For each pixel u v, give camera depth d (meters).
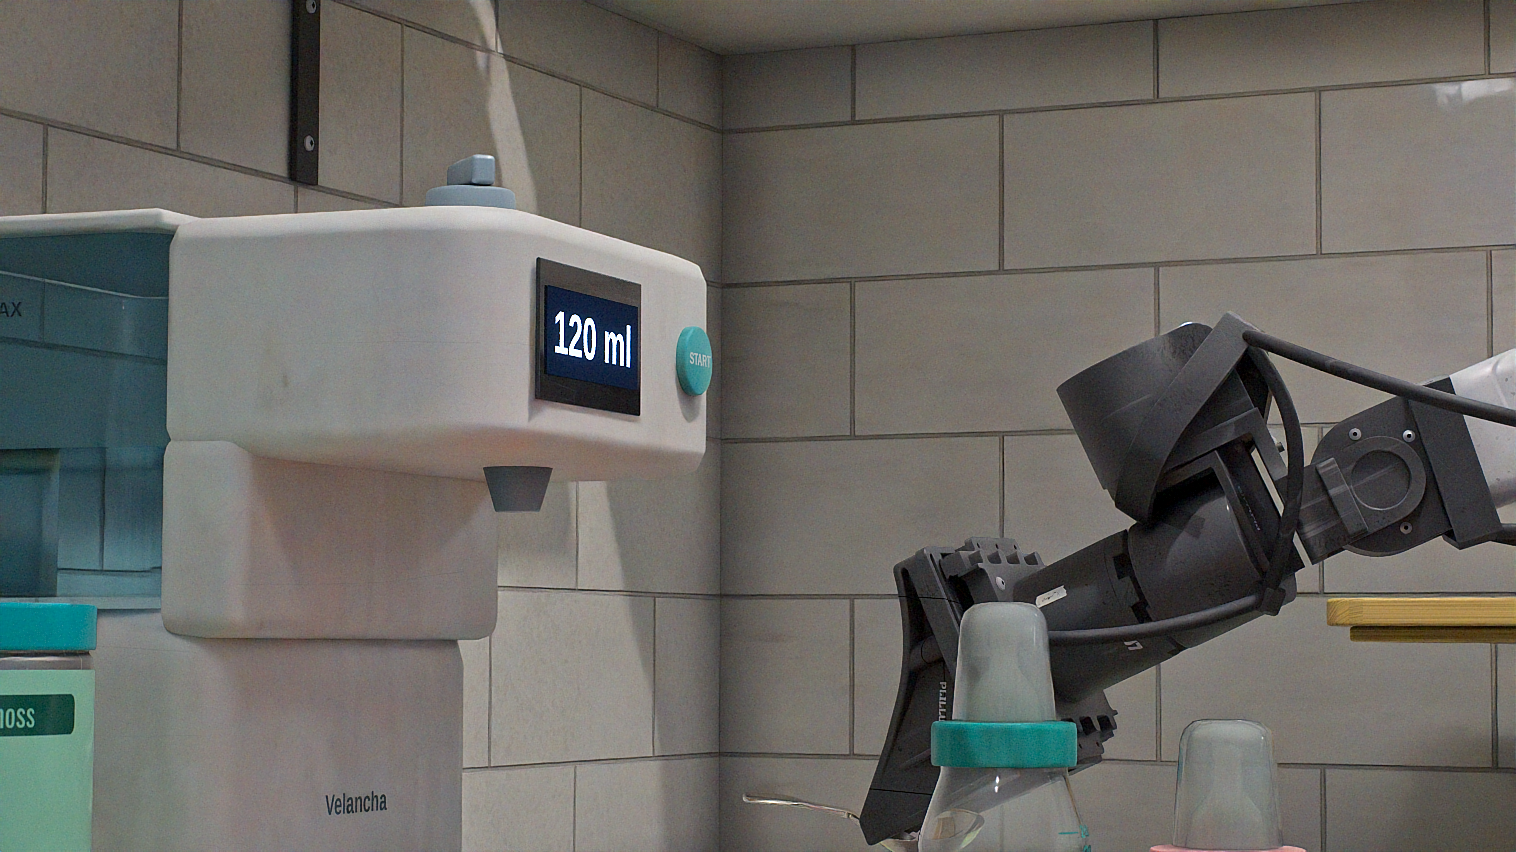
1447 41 1.848
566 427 1.081
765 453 2.017
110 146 1.454
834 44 2.009
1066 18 1.924
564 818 1.829
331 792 1.146
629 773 1.904
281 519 1.099
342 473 1.139
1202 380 1.283
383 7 1.672
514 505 1.137
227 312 1.080
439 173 1.720
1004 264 1.956
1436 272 1.842
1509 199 1.827
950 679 1.325
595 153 1.885
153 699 1.081
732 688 2.016
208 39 1.526
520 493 1.136
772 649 2.006
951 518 1.960
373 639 1.184
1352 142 1.868
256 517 1.083
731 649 2.018
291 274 1.072
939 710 1.327
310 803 1.132
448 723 1.231
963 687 1.304
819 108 2.016
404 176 1.687
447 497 1.213
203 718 1.080
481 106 1.763
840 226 2.005
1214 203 1.902
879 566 1.978
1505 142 1.830
